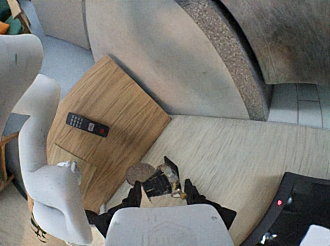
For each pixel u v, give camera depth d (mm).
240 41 129
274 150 150
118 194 409
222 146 251
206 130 328
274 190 108
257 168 158
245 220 110
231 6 87
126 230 60
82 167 355
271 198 103
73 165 310
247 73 152
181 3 114
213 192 190
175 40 191
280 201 60
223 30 120
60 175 137
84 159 366
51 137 298
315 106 88
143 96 462
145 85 476
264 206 103
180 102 405
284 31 57
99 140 393
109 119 406
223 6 111
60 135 317
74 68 682
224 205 156
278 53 93
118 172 434
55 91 150
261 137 187
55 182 121
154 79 382
